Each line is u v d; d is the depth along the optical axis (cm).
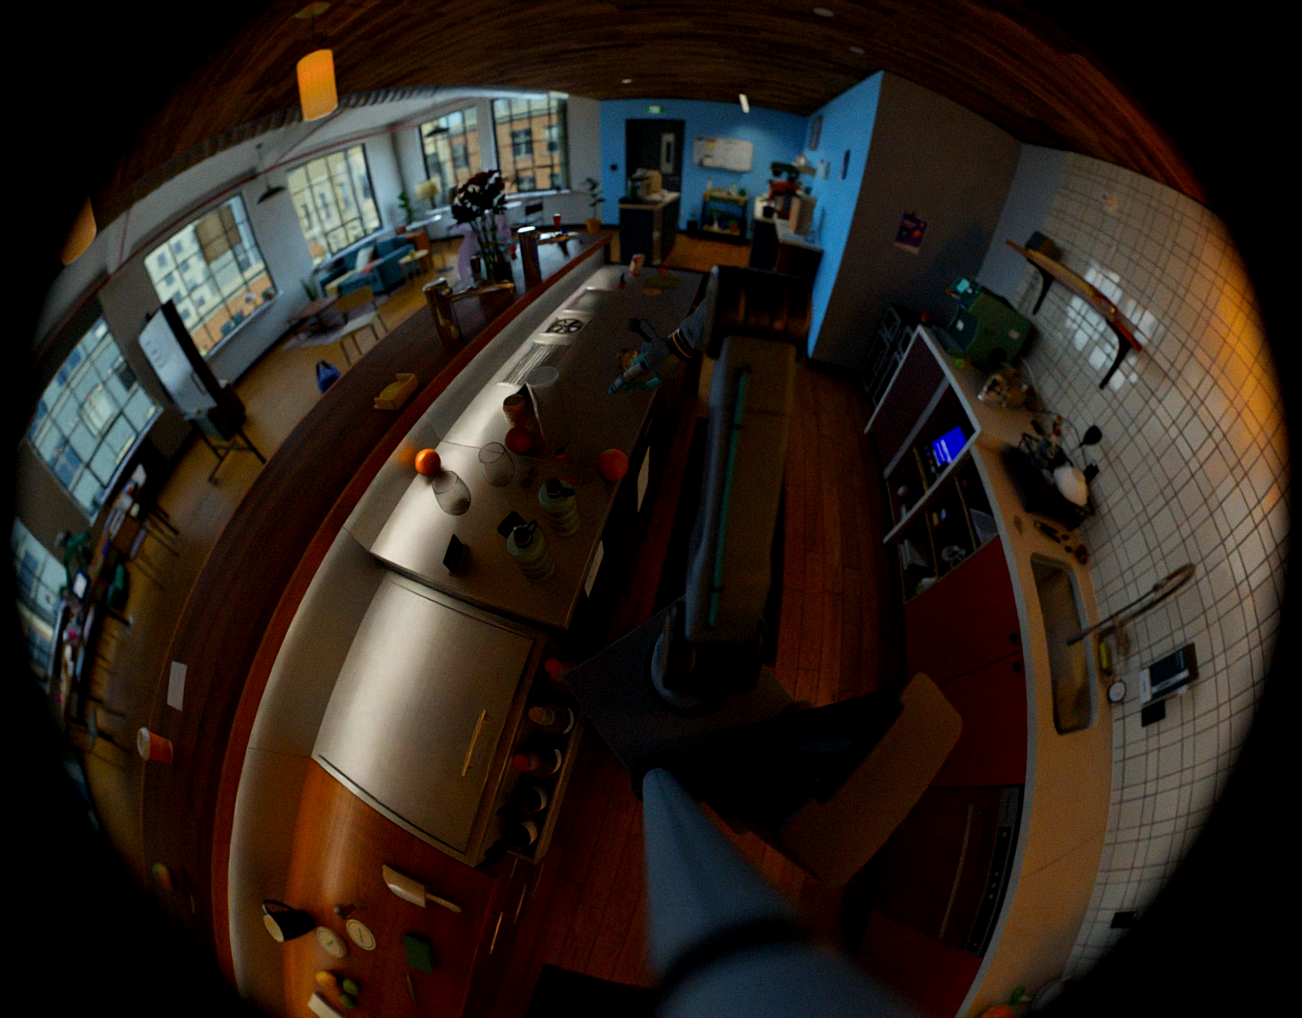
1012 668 70.8
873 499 205.0
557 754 71.5
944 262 169.8
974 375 137.4
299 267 353.6
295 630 53.4
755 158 393.9
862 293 216.8
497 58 110.2
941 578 128.2
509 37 80.9
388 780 53.4
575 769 122.4
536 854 58.7
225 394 217.2
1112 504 68.3
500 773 59.8
